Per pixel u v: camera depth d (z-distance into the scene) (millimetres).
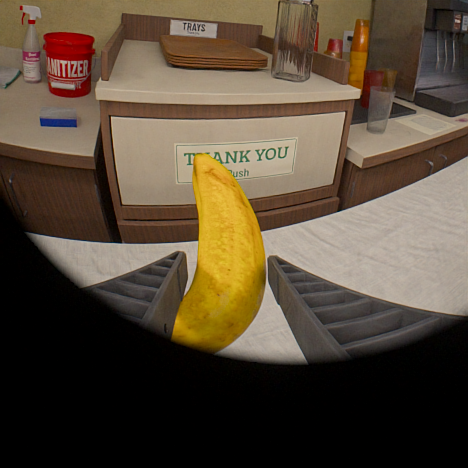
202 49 989
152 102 544
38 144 475
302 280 98
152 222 548
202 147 612
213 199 154
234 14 1345
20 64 863
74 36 948
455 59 1492
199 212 150
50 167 497
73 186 526
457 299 296
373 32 1636
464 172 818
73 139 565
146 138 552
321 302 73
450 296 309
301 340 57
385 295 344
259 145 677
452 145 1060
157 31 1161
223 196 157
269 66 983
